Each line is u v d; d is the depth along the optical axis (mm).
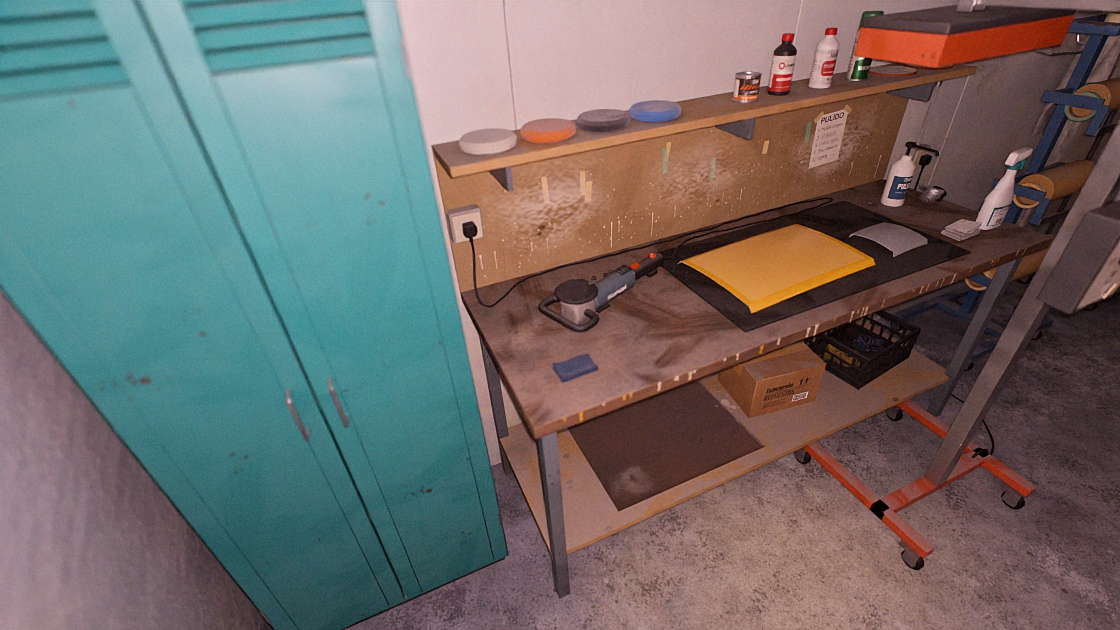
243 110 814
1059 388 2343
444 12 1251
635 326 1456
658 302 1548
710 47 1587
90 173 777
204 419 1053
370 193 958
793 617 1616
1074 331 2662
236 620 1419
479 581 1768
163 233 856
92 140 759
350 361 1122
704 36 1560
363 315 1079
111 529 1013
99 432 1066
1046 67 2309
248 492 1189
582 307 1440
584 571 1776
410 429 1290
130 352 930
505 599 1713
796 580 1709
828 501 1942
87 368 914
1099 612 1577
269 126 839
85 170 773
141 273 873
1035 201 2118
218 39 764
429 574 1626
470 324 1752
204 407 1040
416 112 919
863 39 1397
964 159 2412
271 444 1148
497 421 1943
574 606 1682
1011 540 1778
